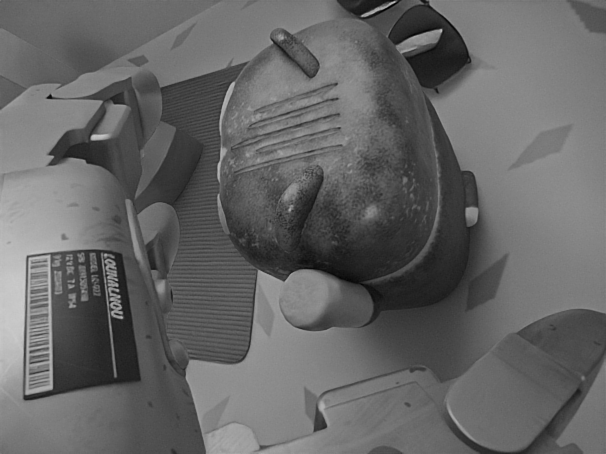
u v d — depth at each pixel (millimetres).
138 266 62
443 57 262
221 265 323
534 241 224
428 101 200
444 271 192
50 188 64
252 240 153
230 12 392
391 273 169
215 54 389
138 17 550
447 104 266
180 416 51
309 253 145
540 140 234
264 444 273
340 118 144
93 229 59
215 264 326
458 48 260
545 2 251
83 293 50
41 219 58
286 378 276
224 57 381
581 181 220
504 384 74
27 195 62
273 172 152
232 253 320
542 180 229
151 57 438
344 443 64
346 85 147
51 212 60
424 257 176
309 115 151
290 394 272
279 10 361
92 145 94
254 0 380
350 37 155
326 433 65
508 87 250
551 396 72
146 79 140
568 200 221
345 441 64
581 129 225
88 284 51
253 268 307
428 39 266
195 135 372
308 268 152
